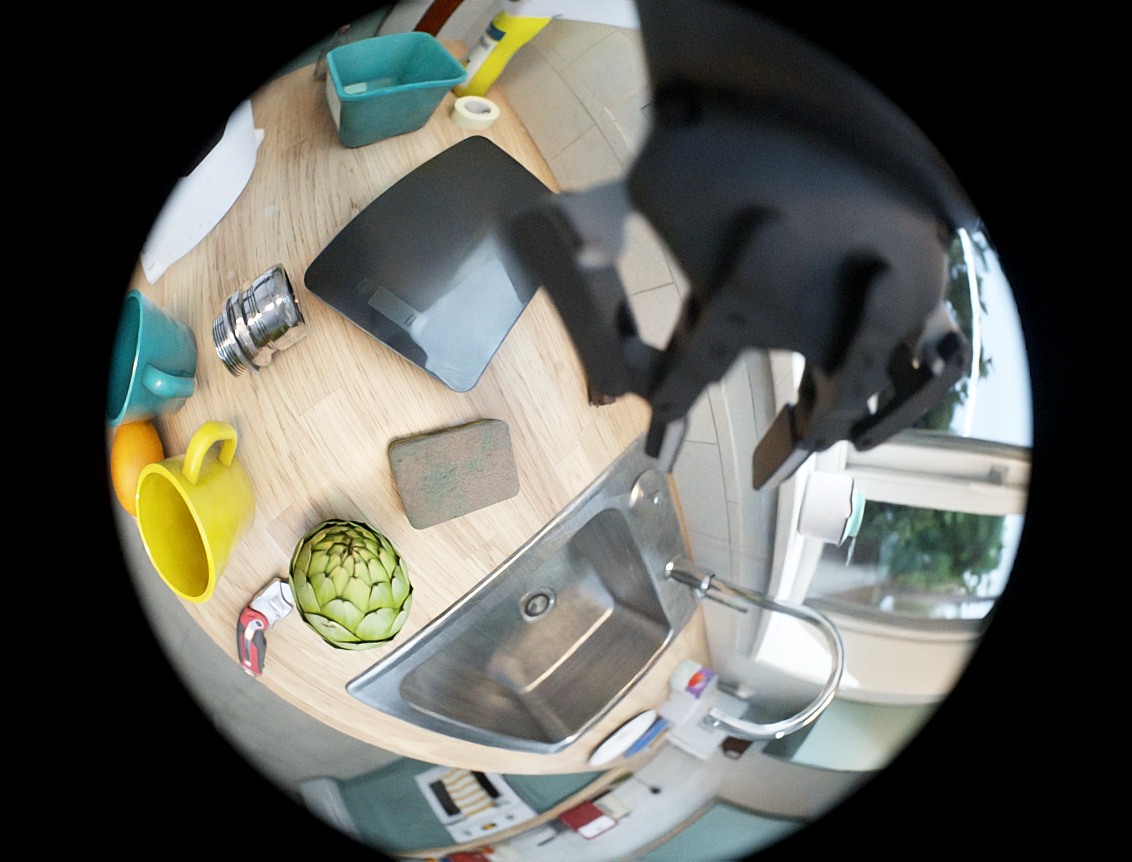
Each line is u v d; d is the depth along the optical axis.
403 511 0.206
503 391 0.255
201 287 0.065
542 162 0.248
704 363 0.061
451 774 0.634
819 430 0.067
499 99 0.192
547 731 0.378
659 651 0.504
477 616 0.247
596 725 0.413
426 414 0.215
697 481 0.397
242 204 0.066
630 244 0.263
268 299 0.090
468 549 0.243
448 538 0.231
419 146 0.163
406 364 0.201
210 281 0.071
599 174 0.226
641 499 0.372
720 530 0.414
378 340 0.171
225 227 0.062
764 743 0.650
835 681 0.142
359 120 0.087
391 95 0.079
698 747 0.648
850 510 0.246
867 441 0.059
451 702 0.263
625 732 0.504
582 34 0.081
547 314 0.276
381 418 0.193
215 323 0.068
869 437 0.058
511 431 0.263
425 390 0.213
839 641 0.186
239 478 0.106
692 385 0.074
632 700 0.483
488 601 0.254
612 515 0.390
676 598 0.499
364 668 0.169
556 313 0.069
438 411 0.221
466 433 0.206
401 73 0.093
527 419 0.273
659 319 0.298
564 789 0.586
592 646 0.570
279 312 0.099
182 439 0.071
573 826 0.347
